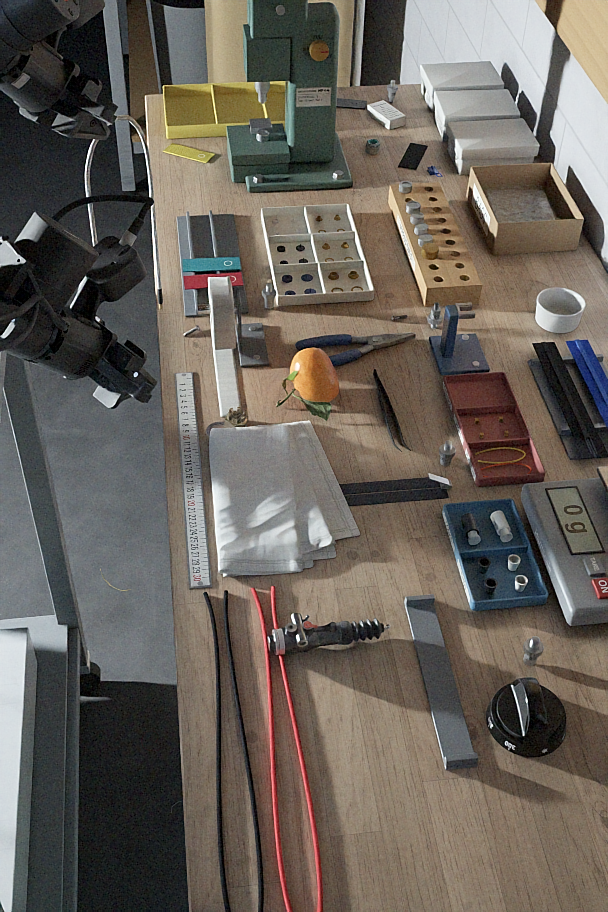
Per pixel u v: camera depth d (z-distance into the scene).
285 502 1.113
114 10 2.838
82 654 1.909
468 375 1.259
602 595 1.001
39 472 1.586
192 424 1.207
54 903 1.502
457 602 1.037
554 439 1.203
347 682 0.970
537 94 1.657
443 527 1.106
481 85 1.727
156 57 3.140
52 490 1.635
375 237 1.487
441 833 0.870
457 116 1.650
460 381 1.264
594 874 0.848
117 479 2.395
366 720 0.943
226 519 1.091
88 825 1.816
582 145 1.499
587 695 0.965
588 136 1.472
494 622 1.021
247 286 1.399
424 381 1.270
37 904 1.501
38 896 1.509
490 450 1.184
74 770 1.662
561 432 1.201
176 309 1.361
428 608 1.028
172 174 1.596
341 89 1.803
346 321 1.350
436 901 0.830
